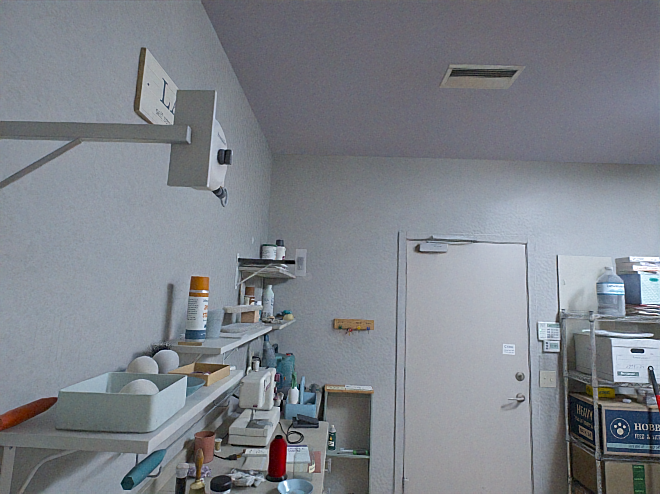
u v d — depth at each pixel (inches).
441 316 114.51
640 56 68.22
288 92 85.46
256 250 104.71
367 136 107.05
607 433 94.12
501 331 113.43
